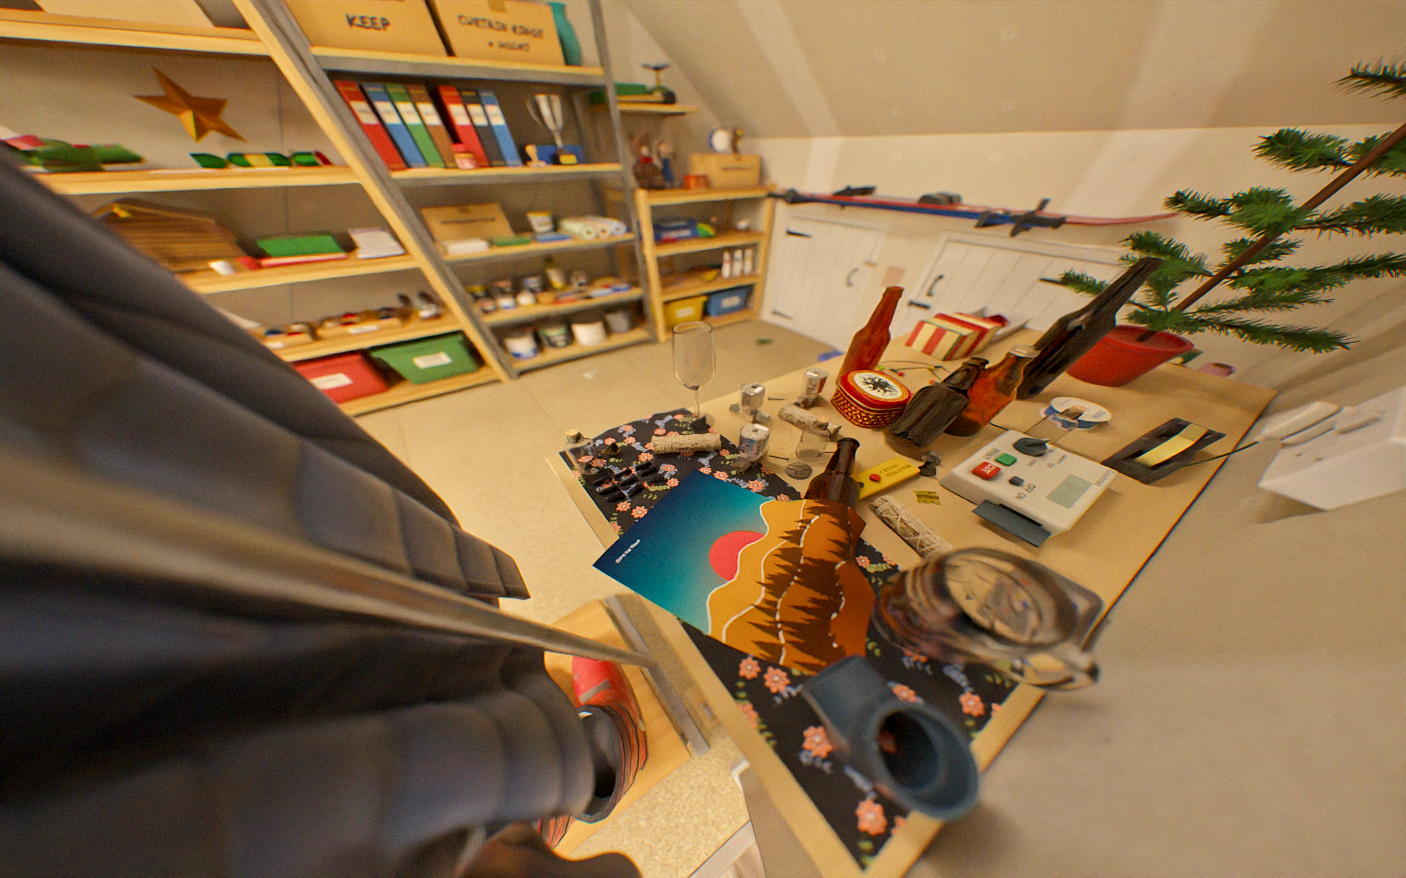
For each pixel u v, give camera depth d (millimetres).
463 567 309
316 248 1356
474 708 210
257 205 1326
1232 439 558
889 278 1766
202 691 122
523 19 1139
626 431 582
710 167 1801
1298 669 193
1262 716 183
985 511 427
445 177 1271
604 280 2146
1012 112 1118
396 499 266
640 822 687
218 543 102
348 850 116
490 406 1798
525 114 1515
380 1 982
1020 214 1094
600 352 2260
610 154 1770
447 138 1265
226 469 164
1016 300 1424
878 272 1793
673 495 476
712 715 806
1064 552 407
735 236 2053
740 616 350
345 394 1650
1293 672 193
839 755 255
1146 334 623
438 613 184
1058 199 1187
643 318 2516
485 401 1833
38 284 149
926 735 231
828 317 2190
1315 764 153
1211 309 577
